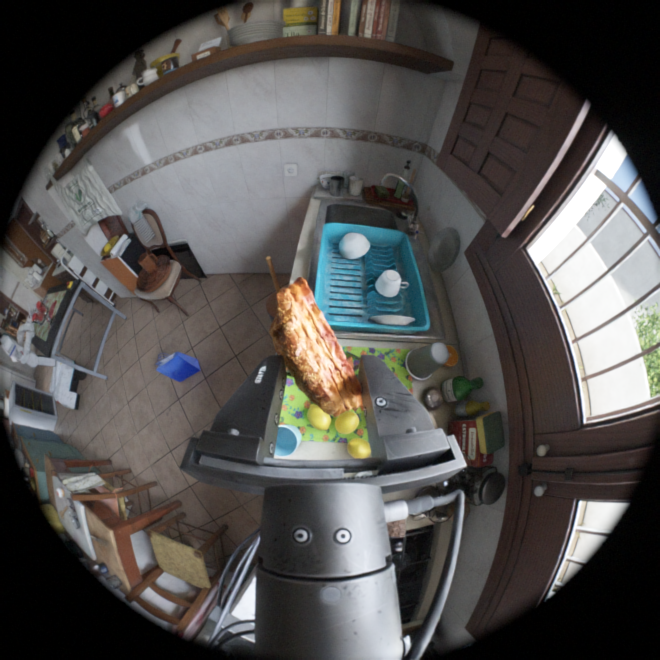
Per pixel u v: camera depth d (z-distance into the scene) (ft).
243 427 0.301
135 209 2.788
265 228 4.324
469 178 1.233
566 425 0.538
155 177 2.405
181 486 3.093
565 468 0.414
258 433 0.294
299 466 0.267
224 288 5.627
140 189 2.508
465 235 1.805
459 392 1.462
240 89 1.333
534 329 0.928
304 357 0.414
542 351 0.844
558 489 0.401
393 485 0.231
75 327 4.444
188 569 1.233
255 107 1.711
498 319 1.315
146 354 4.490
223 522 2.860
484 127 0.784
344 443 1.513
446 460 0.269
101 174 1.556
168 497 2.846
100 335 4.510
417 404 0.355
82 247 2.461
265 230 4.383
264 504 0.192
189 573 1.176
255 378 0.405
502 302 1.265
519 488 0.695
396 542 1.130
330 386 0.434
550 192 0.579
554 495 0.405
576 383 0.549
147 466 3.096
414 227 2.528
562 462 0.454
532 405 0.858
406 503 0.217
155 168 2.209
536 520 0.420
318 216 2.748
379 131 2.184
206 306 5.322
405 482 0.227
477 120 0.803
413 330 1.711
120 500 1.559
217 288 5.618
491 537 0.714
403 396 0.374
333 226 2.310
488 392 1.423
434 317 2.088
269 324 5.189
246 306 5.389
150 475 3.000
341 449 1.490
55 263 3.004
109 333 4.603
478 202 1.223
